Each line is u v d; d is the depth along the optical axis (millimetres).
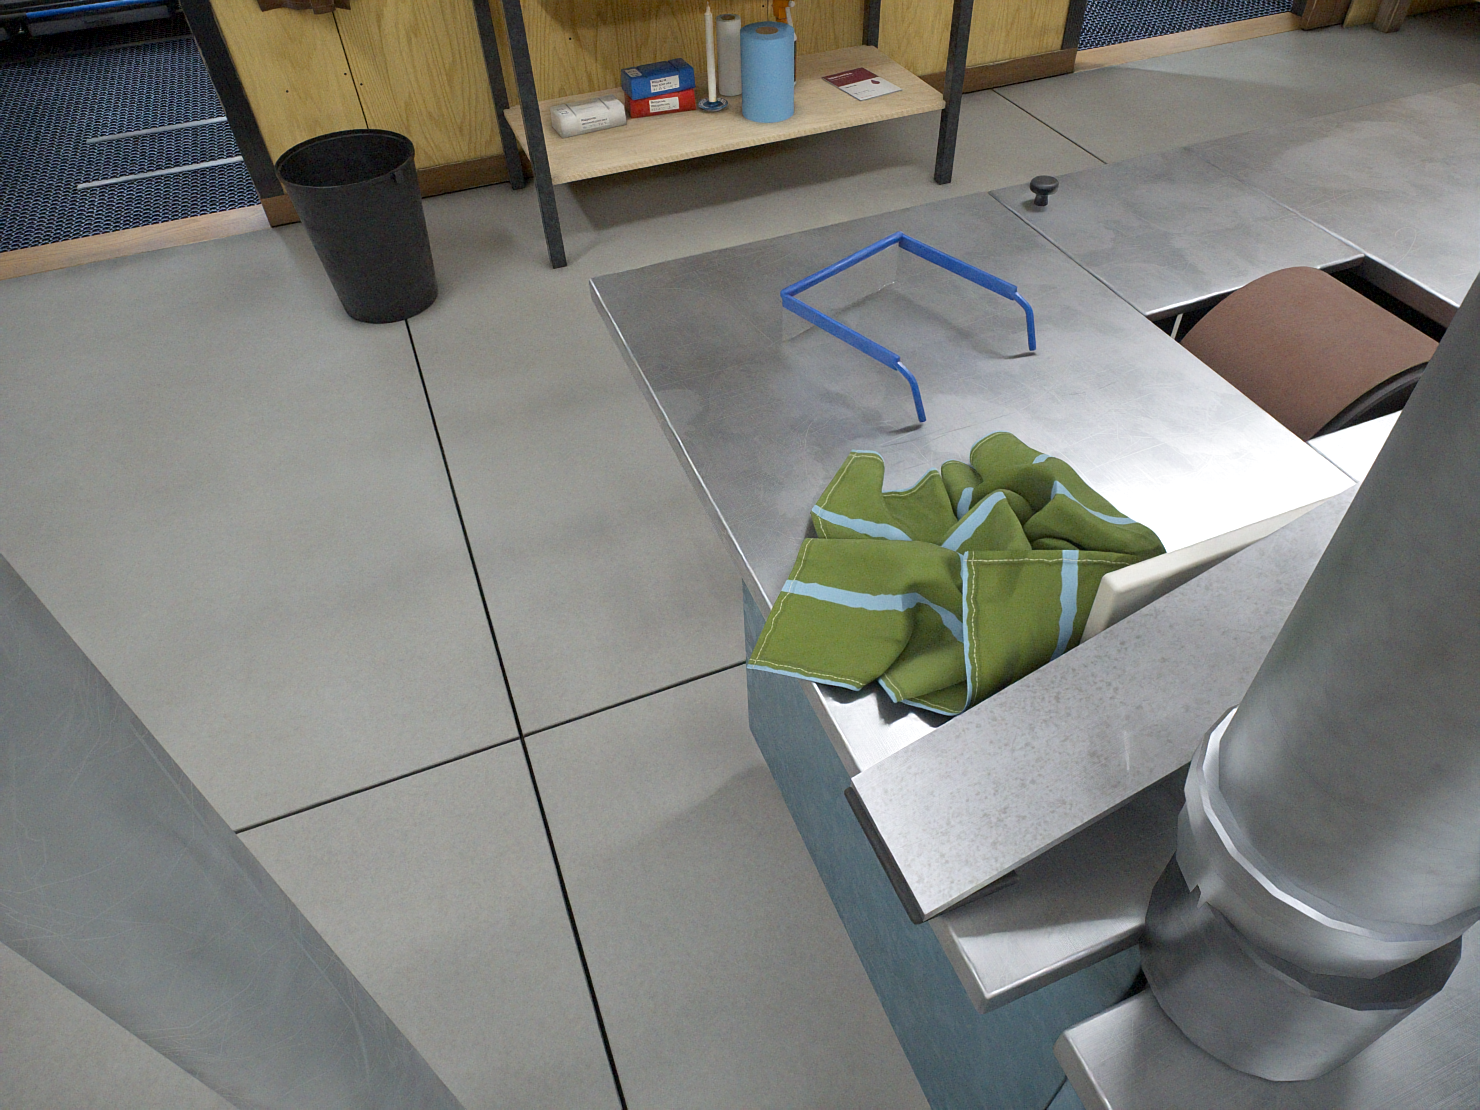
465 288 2593
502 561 1881
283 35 2568
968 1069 935
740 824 1479
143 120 3459
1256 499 671
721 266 909
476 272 2650
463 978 1328
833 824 1158
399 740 1600
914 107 2759
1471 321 237
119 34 4104
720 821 1483
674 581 1833
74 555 1923
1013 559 560
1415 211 948
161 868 142
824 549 618
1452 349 245
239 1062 177
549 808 1506
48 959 141
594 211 2880
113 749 130
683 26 2933
